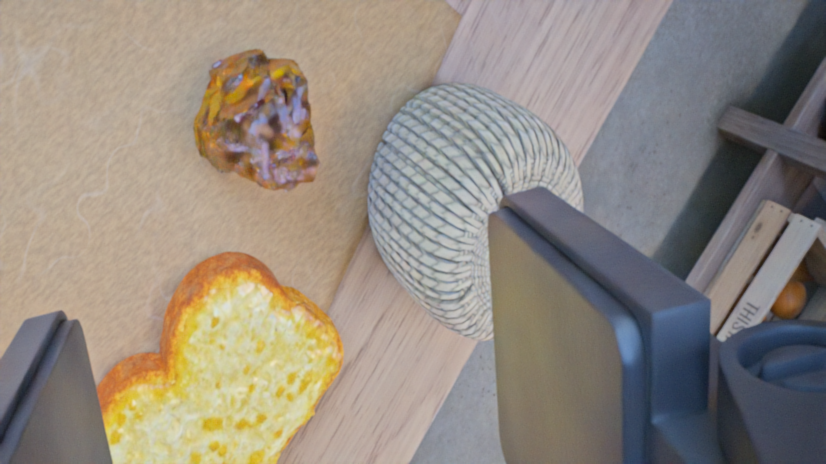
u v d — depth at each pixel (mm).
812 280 1431
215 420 334
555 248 82
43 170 288
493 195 274
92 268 309
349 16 306
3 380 84
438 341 386
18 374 84
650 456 66
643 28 357
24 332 96
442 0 317
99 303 315
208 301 313
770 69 1503
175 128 299
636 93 1412
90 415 101
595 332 70
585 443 76
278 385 339
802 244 1340
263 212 325
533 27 337
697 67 1438
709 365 70
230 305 316
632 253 73
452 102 300
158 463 334
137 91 288
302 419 351
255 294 319
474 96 299
